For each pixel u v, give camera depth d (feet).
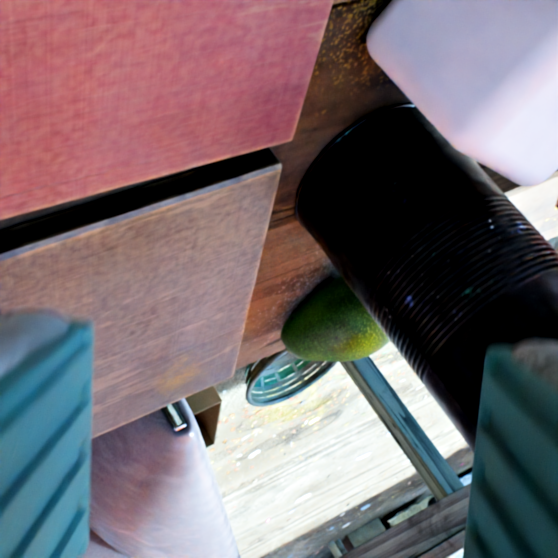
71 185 1.175
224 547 3.717
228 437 9.589
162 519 3.213
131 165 1.210
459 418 1.396
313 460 12.045
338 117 1.488
